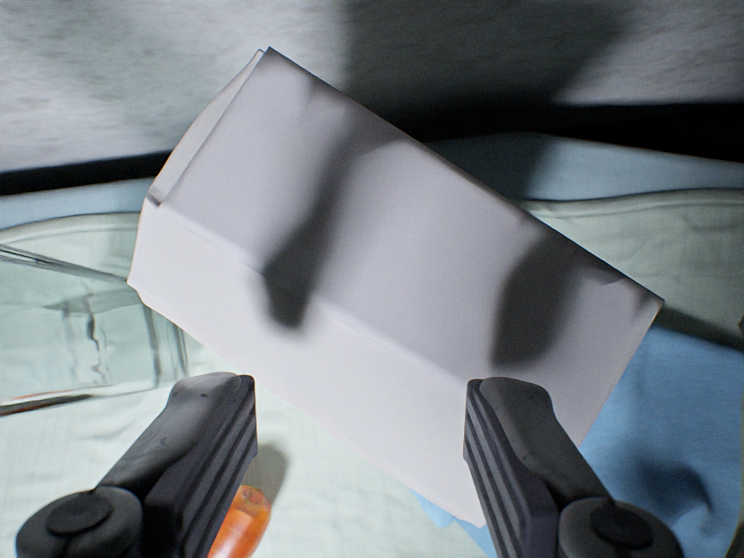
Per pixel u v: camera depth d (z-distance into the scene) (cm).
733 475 28.0
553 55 25.4
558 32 23.2
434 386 11.2
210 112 11.4
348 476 27.9
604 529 5.5
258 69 11.4
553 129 37.4
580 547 5.4
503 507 7.0
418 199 11.2
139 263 12.1
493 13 20.9
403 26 21.0
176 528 6.2
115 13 17.7
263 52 11.6
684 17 23.3
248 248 11.1
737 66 30.1
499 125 35.0
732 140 47.6
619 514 5.7
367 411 11.8
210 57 21.4
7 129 25.6
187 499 6.4
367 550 27.7
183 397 8.5
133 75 22.0
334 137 11.3
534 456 6.9
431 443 11.6
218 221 11.1
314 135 11.3
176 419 7.8
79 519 5.6
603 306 11.1
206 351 28.2
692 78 31.0
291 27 20.0
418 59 24.0
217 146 11.2
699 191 29.0
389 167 11.3
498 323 11.1
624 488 25.6
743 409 28.3
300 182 11.2
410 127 33.1
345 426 12.1
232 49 21.0
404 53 23.2
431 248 11.1
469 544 27.8
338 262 11.1
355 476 27.9
